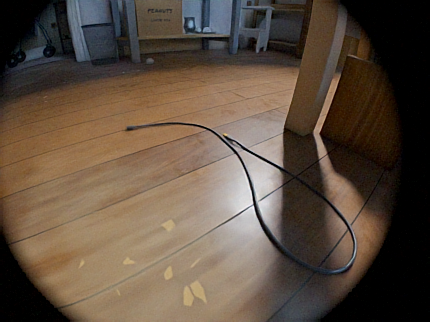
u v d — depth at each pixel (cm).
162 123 48.3
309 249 21.2
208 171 33.5
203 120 51.2
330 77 37.4
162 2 128.5
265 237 22.9
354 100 35.8
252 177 32.2
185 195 28.8
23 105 65.0
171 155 37.5
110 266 19.7
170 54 172.7
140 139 42.7
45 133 45.4
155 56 162.0
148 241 22.5
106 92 73.2
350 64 34.0
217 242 22.5
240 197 28.5
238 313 16.1
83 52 152.8
